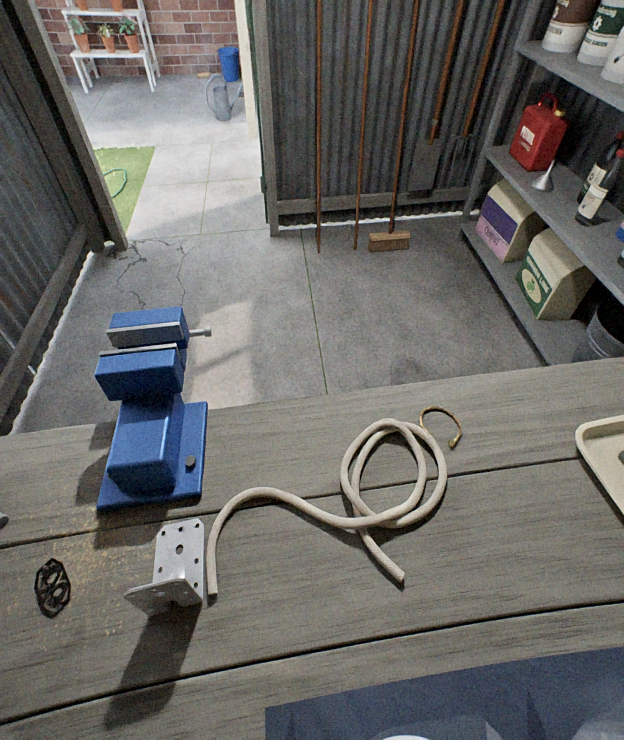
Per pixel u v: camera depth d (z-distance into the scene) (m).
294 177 2.311
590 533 0.466
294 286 2.179
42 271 1.888
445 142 2.300
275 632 0.404
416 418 0.566
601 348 1.469
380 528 0.469
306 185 2.359
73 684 0.382
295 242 2.448
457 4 1.775
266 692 0.375
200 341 1.920
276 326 1.982
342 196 2.426
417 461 0.516
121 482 0.457
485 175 2.489
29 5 1.625
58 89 1.812
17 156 1.770
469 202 2.269
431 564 0.444
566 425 0.558
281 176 2.302
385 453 0.531
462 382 0.606
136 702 0.372
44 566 0.444
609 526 0.472
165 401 0.493
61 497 0.495
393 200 2.225
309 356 1.856
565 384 0.603
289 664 0.388
